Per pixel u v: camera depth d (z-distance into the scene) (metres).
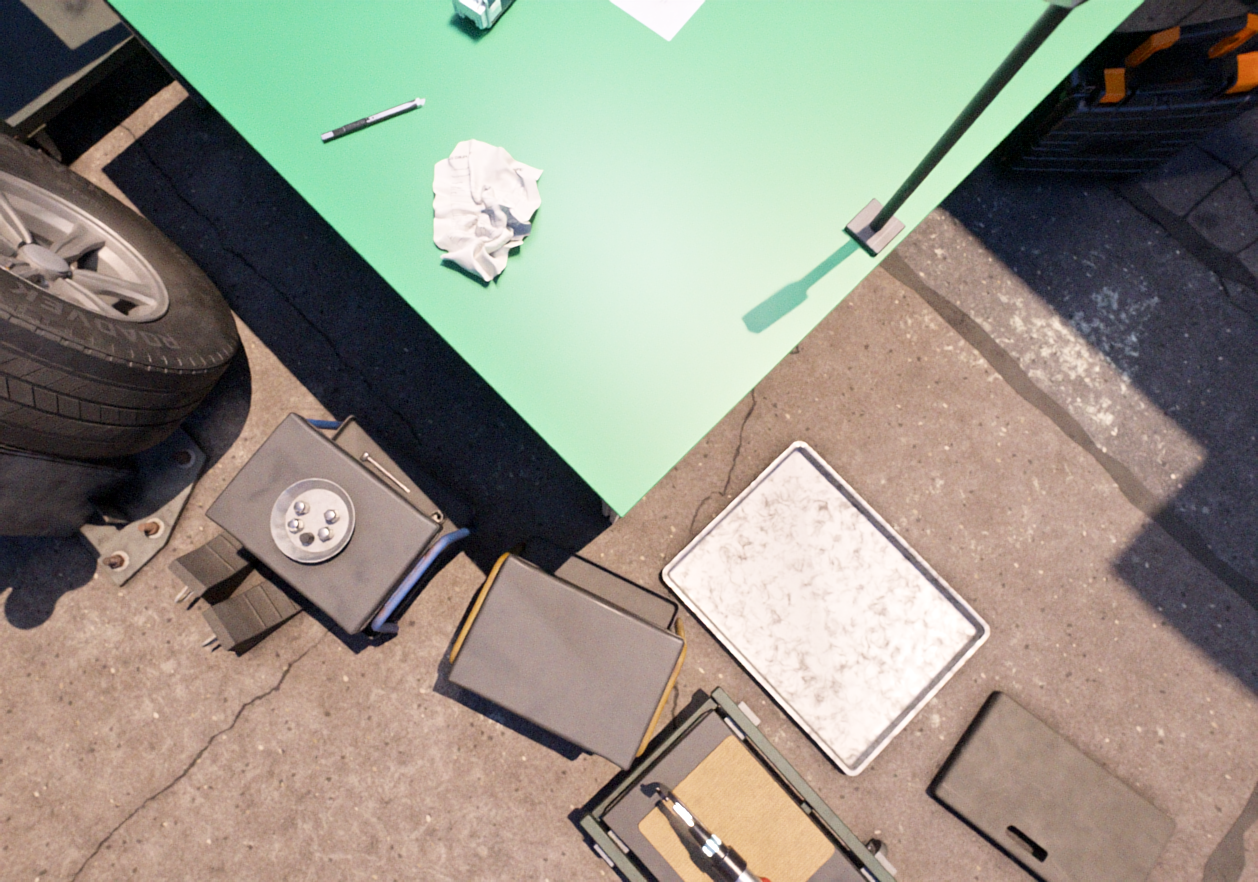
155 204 1.856
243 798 1.638
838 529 1.722
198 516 1.735
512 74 1.055
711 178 1.029
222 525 1.353
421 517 1.354
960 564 1.710
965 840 1.617
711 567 1.710
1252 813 1.628
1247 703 1.661
